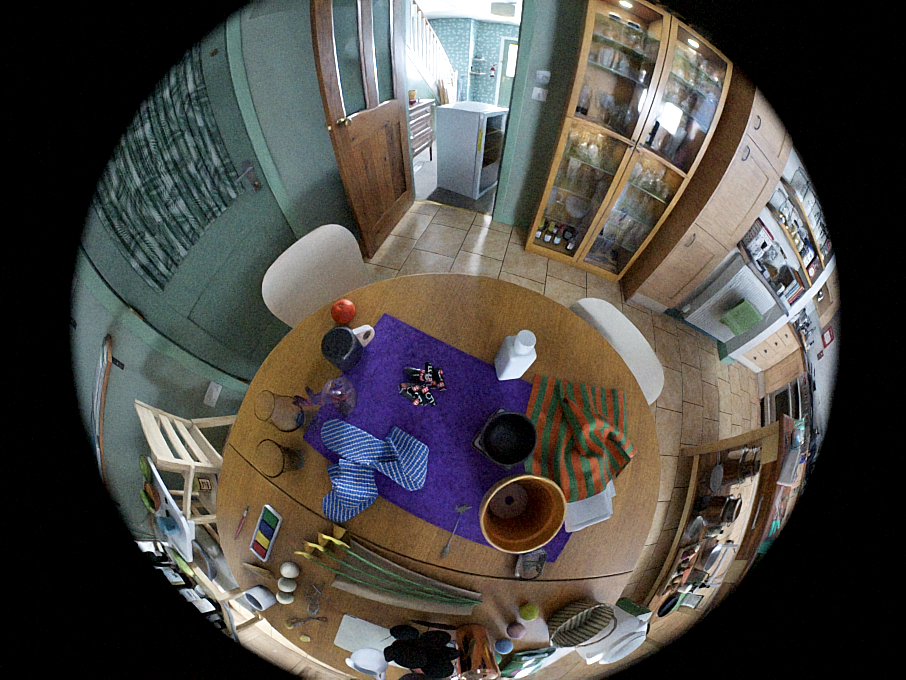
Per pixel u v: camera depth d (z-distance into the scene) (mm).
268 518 312
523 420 384
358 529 350
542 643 155
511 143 1255
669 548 630
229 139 441
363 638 162
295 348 537
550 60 661
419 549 339
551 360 545
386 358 533
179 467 260
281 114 605
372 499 384
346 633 162
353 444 434
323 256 762
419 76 1798
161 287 394
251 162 622
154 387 381
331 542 324
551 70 721
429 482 411
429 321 585
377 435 451
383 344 548
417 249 1706
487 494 312
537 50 625
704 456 791
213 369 743
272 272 627
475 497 398
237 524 282
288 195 939
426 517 374
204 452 484
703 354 1355
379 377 511
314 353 534
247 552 242
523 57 691
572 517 318
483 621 230
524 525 326
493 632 205
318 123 851
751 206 425
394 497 391
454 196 2062
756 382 1166
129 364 245
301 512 349
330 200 1274
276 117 592
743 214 506
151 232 276
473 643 150
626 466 415
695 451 863
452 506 388
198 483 359
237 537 258
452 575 308
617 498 378
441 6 1126
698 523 548
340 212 1419
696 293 1212
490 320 591
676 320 1507
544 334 578
